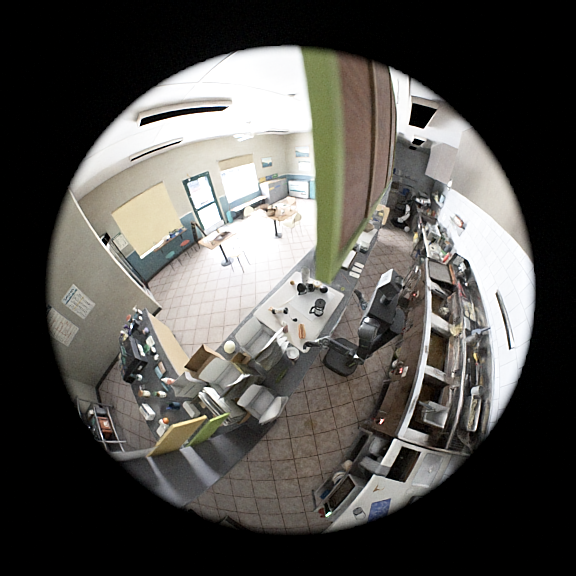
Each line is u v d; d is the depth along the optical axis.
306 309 1.521
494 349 0.547
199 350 1.019
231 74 0.388
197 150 2.756
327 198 0.166
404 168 3.940
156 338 1.360
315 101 0.079
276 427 1.429
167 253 3.667
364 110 0.144
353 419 1.407
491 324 0.691
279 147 4.960
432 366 0.995
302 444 1.267
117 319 1.789
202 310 2.650
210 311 2.626
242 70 0.366
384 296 0.771
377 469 0.516
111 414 1.054
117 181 1.517
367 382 1.695
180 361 1.496
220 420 0.478
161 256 3.527
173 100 0.452
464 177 0.644
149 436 1.070
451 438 0.406
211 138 2.752
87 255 1.013
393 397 1.126
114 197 1.652
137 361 1.022
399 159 3.798
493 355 0.533
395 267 3.059
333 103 0.075
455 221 1.764
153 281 3.389
